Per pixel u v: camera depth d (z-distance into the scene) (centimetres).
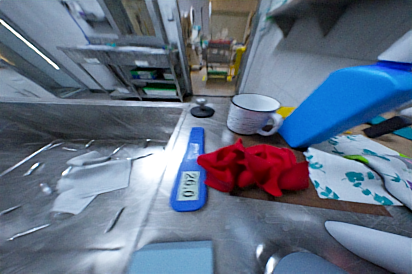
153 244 9.9
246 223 11.4
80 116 32.4
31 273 15.9
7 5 117.1
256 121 17.5
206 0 419.4
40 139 40.3
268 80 117.1
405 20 33.8
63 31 135.9
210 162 14.4
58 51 155.0
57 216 26.2
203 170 14.4
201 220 11.4
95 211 27.3
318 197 13.6
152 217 11.4
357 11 45.3
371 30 41.0
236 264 9.3
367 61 41.8
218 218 11.6
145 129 38.7
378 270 9.4
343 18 50.2
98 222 25.8
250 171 10.8
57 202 27.3
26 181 31.9
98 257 19.8
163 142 45.9
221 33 509.1
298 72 75.9
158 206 12.2
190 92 217.7
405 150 20.2
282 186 11.9
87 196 29.4
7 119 33.4
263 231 11.0
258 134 22.2
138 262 8.2
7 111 30.4
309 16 68.4
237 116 17.9
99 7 118.4
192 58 375.1
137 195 30.4
